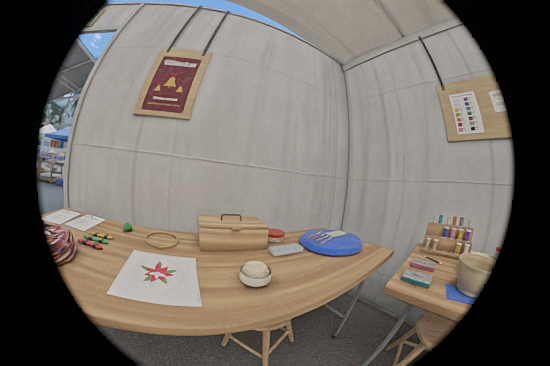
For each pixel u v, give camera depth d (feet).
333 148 4.342
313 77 4.073
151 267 0.978
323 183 4.134
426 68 1.975
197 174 2.705
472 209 1.152
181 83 2.417
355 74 4.321
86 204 1.386
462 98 1.276
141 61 1.897
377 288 2.713
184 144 2.577
